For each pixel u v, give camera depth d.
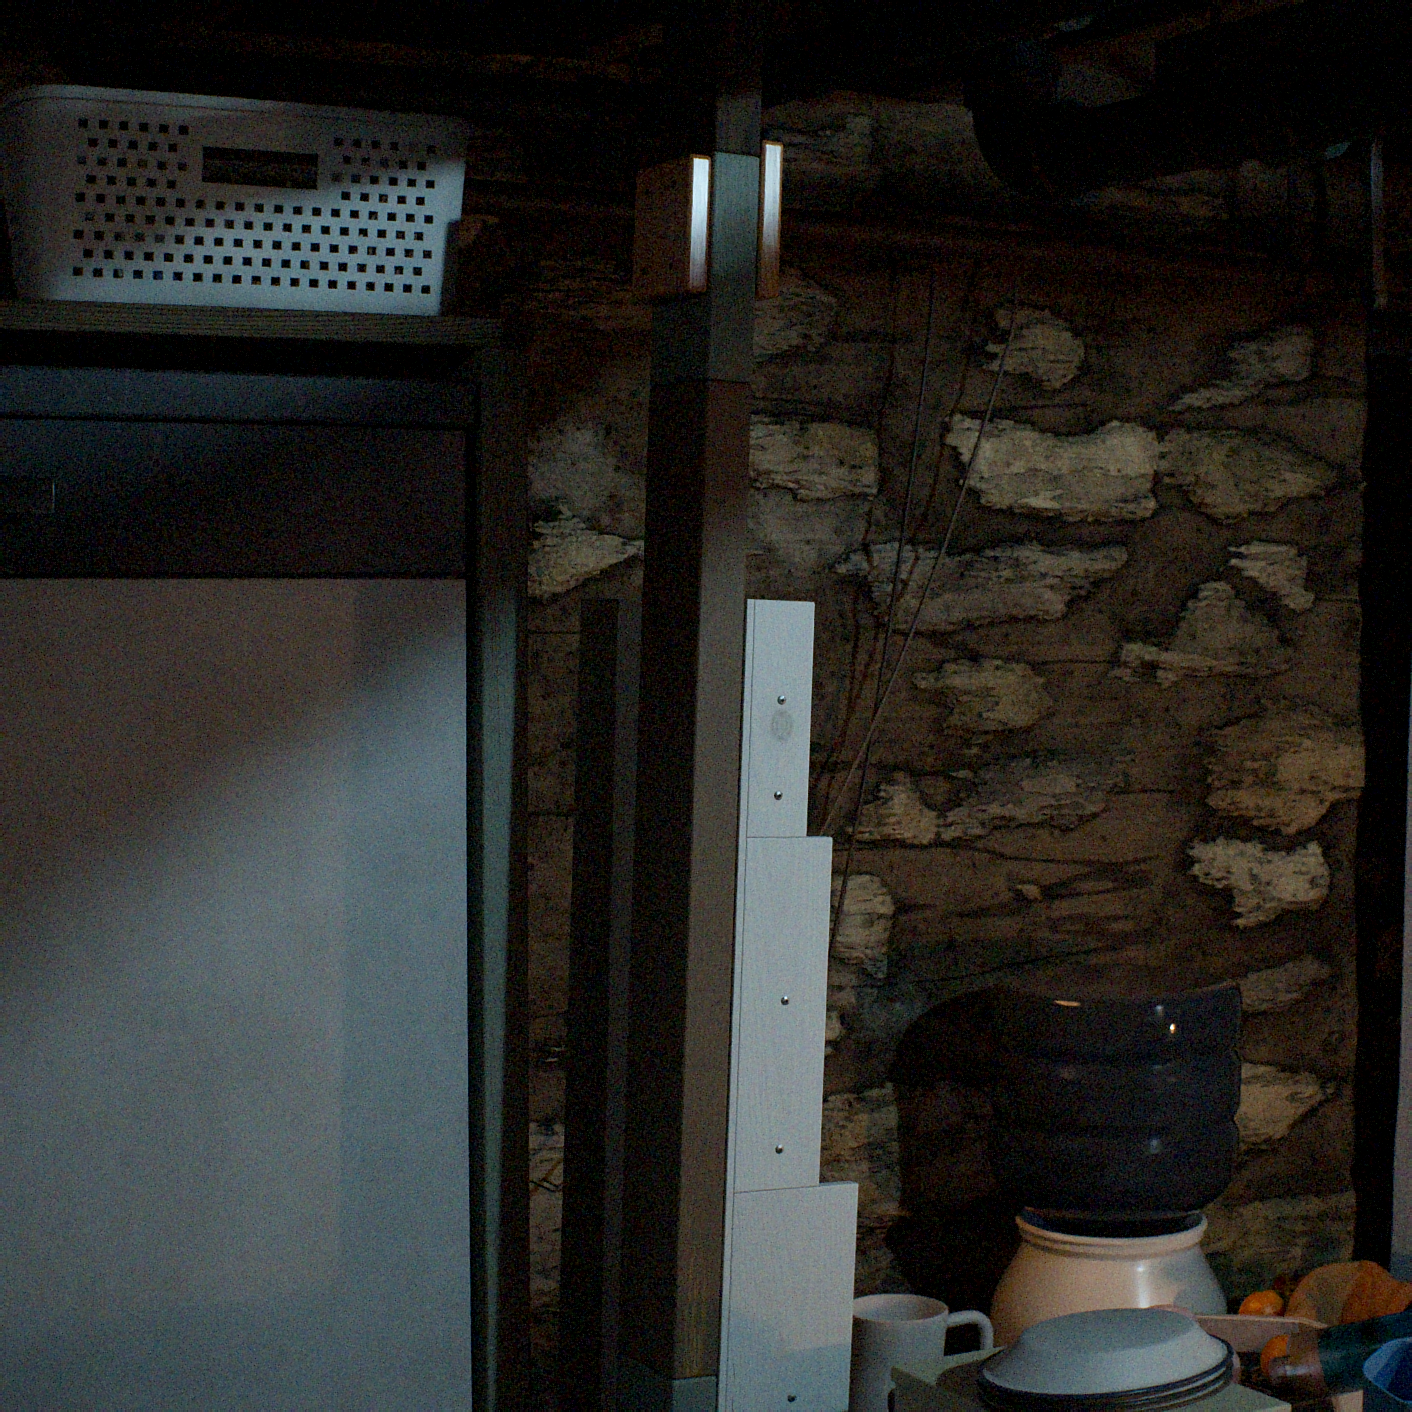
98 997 1.803
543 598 2.665
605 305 2.661
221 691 1.838
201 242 2.113
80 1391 1.804
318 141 1.894
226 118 1.857
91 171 1.811
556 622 2.668
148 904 1.818
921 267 2.807
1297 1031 3.159
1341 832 3.183
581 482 2.674
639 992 1.919
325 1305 1.891
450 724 1.922
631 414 2.696
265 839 1.858
